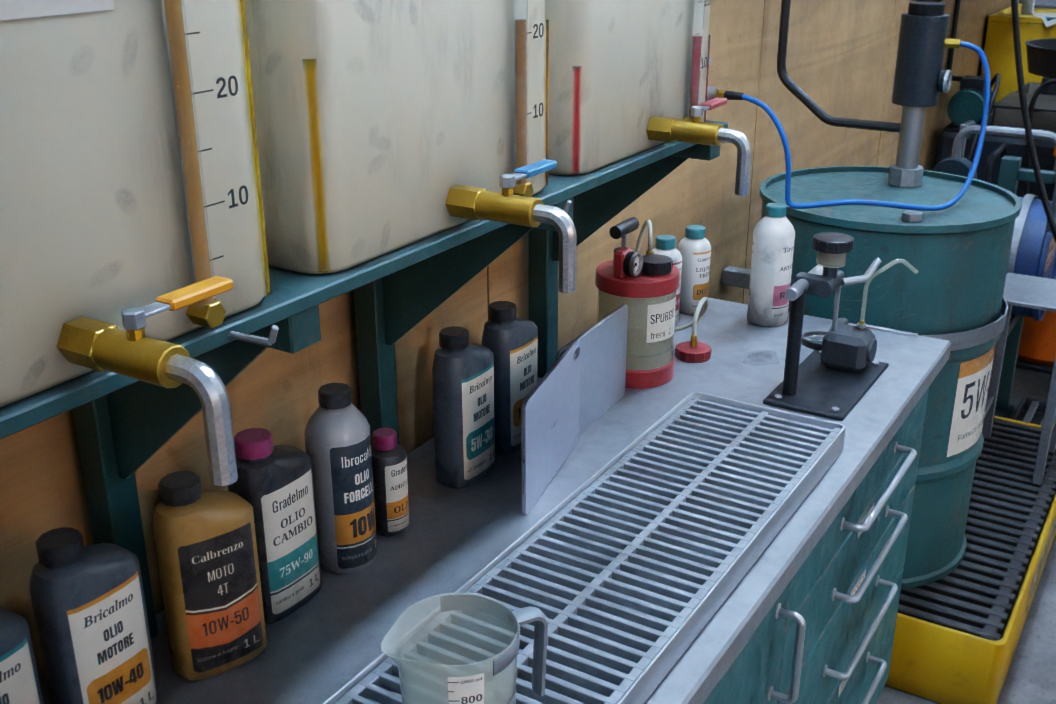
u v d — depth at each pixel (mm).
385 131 1060
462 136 1169
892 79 3924
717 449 1701
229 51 878
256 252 948
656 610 1319
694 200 2623
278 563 1336
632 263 1932
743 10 2655
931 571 2693
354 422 1403
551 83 1377
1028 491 3125
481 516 1598
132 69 805
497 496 1652
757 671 1552
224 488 1469
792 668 1592
